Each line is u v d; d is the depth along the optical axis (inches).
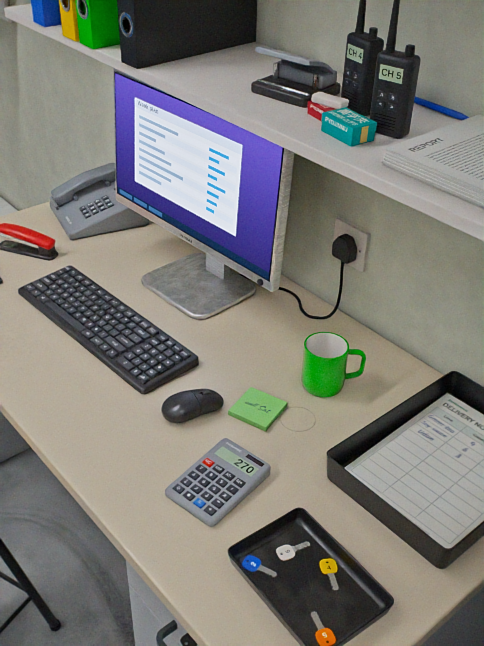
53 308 60.10
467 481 46.48
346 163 40.28
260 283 55.69
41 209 75.30
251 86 48.72
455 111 45.92
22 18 62.95
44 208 75.49
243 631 38.61
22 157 102.39
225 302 61.95
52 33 59.92
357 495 45.05
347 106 44.84
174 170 58.98
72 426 50.41
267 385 54.33
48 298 61.19
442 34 45.72
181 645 44.86
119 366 54.81
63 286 62.50
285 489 46.41
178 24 52.80
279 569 41.52
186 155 57.27
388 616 39.52
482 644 52.81
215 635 38.40
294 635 37.81
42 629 70.03
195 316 60.47
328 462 46.04
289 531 43.63
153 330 57.71
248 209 54.15
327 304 62.93
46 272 65.84
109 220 70.97
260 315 61.39
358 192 56.04
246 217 54.59
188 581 40.93
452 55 45.72
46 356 56.38
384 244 55.94
